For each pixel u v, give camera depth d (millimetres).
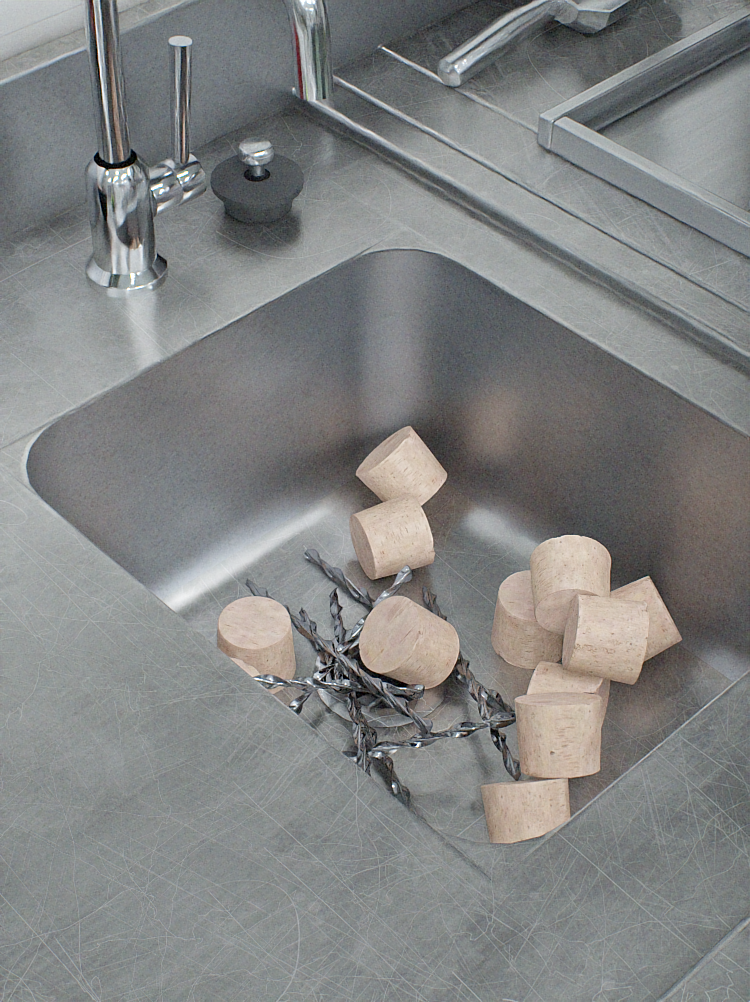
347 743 1010
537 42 1225
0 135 1026
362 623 1044
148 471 1025
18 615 847
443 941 720
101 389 968
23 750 788
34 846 752
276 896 735
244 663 1003
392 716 1024
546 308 1025
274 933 722
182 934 721
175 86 993
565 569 999
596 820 764
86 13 925
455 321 1087
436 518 1143
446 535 1132
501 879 742
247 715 804
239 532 1107
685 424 979
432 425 1149
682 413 976
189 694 813
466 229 1081
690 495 1002
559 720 927
